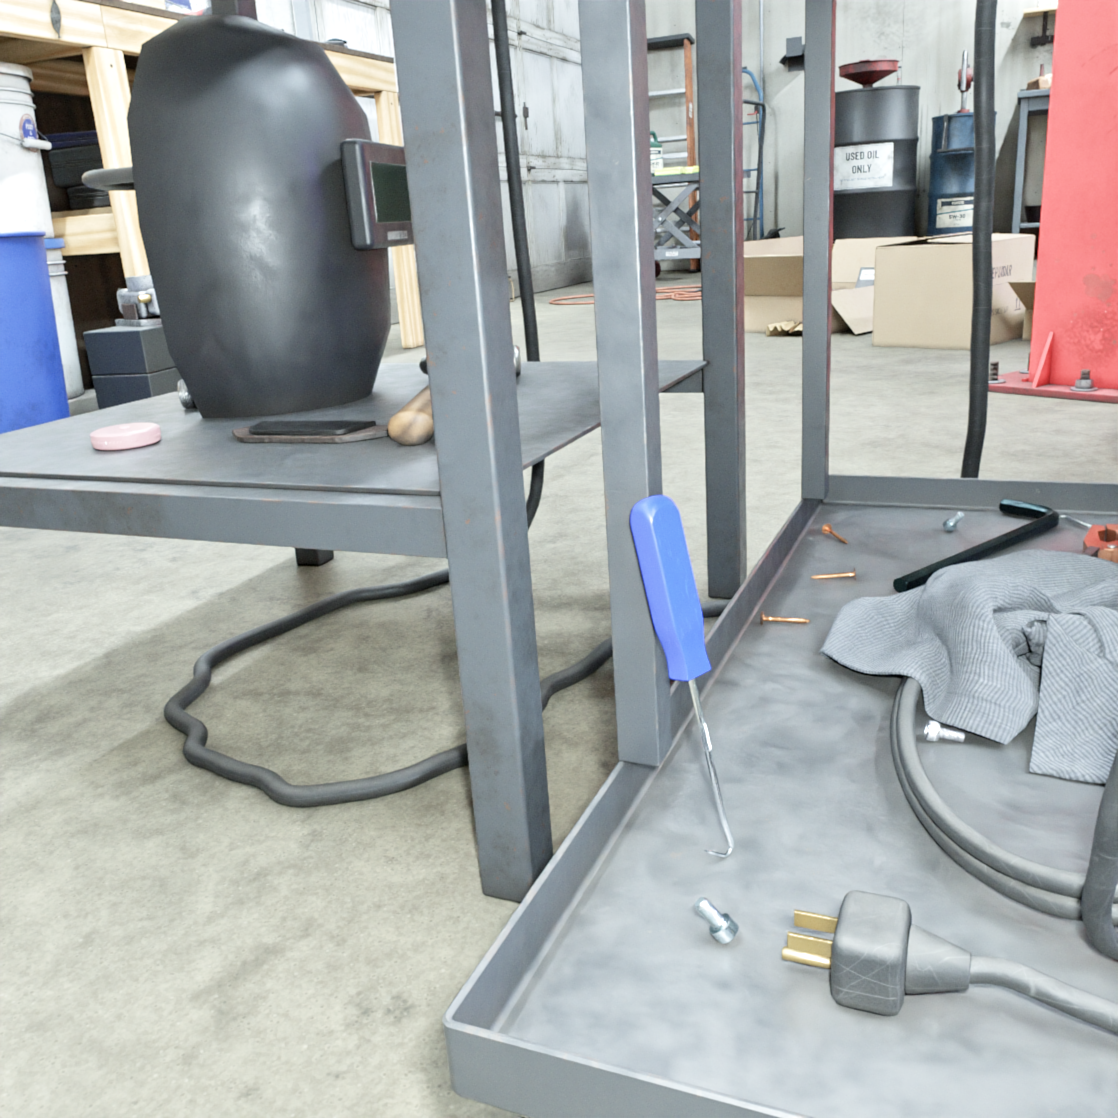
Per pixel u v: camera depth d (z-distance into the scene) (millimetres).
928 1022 347
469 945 600
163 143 796
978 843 404
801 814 470
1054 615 531
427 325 532
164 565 1356
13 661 1069
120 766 836
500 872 630
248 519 627
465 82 488
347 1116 489
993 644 528
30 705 961
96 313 3169
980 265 864
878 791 484
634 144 383
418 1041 532
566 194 6352
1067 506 874
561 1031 354
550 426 755
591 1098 309
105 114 2364
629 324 405
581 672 925
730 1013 356
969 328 2703
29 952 620
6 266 2023
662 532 413
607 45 376
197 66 794
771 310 3343
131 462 730
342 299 866
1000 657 525
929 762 505
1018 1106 313
